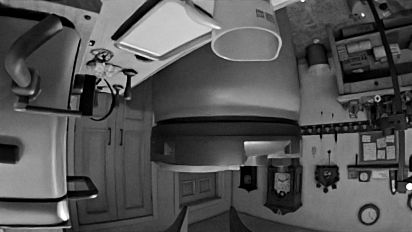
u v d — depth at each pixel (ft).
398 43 3.713
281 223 7.290
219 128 2.464
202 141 2.473
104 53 1.310
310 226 6.283
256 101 2.534
